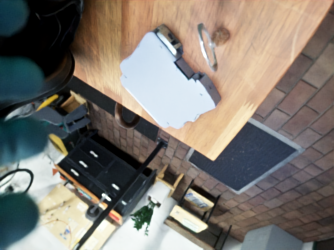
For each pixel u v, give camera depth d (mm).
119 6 202
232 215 2442
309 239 1858
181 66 198
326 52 815
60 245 2351
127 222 2870
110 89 321
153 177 2887
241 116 212
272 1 127
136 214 2128
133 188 2561
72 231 2456
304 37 130
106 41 250
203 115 243
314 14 116
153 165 2752
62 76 271
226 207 2386
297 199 1578
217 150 273
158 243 2763
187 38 186
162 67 205
